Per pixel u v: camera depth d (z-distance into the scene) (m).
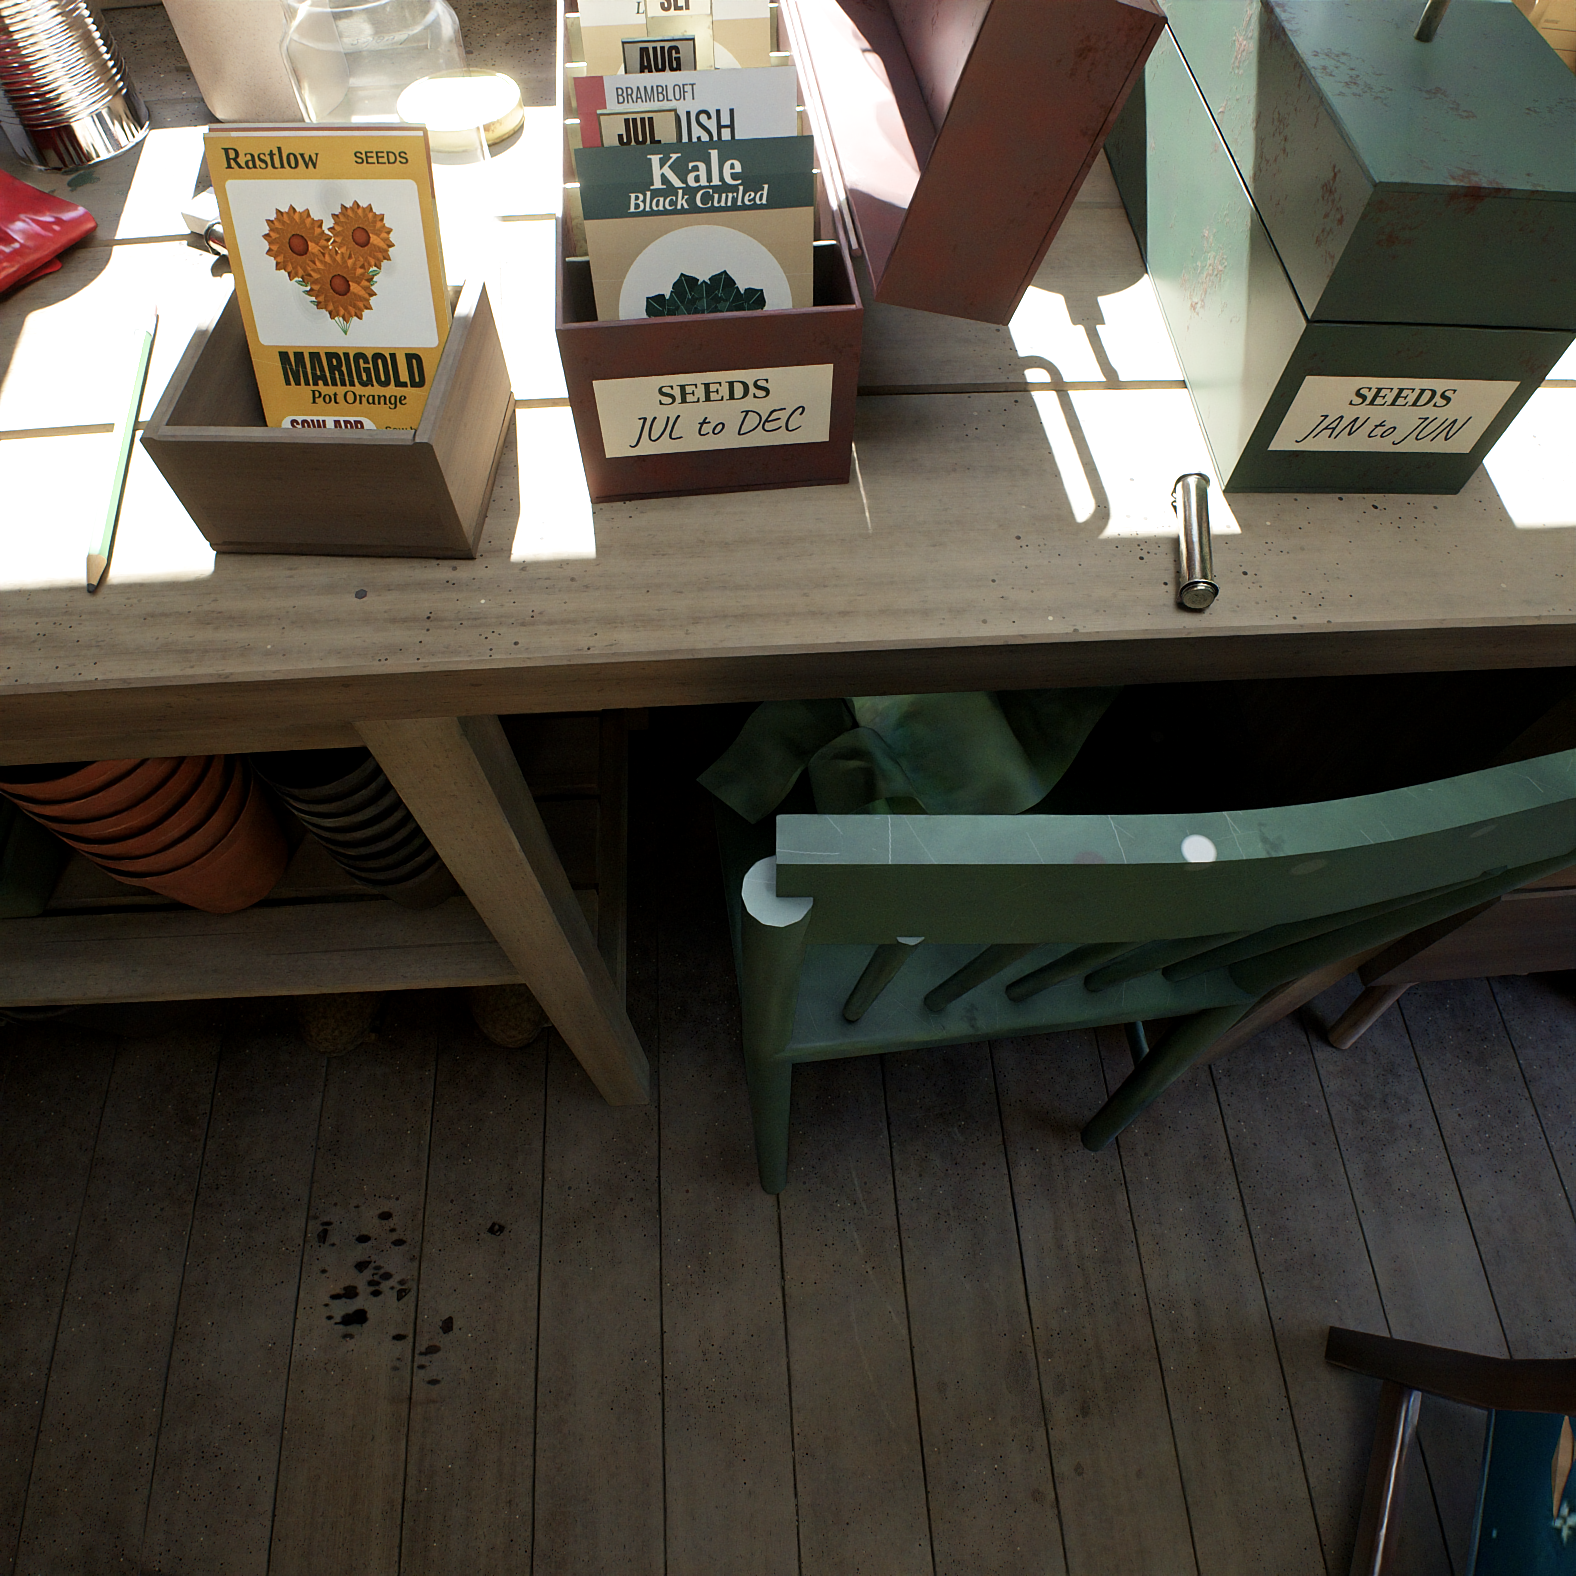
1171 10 0.444
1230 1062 1.152
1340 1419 0.978
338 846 0.680
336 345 0.385
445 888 0.797
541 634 0.377
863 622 0.382
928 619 0.384
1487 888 0.477
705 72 0.358
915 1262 1.047
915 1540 0.928
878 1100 1.127
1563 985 1.200
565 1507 0.936
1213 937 0.529
